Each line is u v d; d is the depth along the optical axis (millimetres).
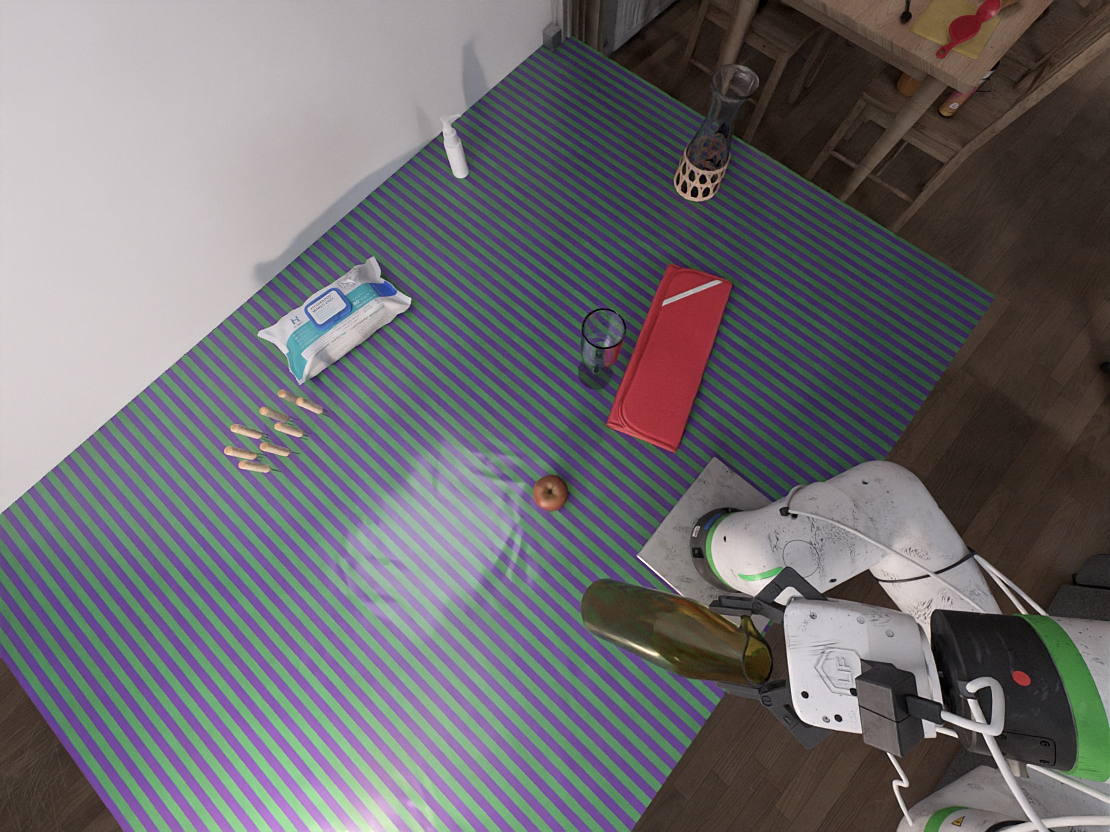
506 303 968
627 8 1959
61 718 768
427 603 807
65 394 815
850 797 1396
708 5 1745
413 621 799
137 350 866
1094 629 301
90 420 883
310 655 788
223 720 763
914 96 1380
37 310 702
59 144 603
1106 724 270
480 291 977
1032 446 1682
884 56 1377
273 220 909
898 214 1968
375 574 822
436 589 813
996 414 1717
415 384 922
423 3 860
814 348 927
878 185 2011
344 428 899
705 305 920
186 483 874
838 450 869
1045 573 1561
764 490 850
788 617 383
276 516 854
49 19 530
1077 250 1903
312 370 895
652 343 901
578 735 747
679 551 812
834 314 947
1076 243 1913
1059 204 1967
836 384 905
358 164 978
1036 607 538
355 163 970
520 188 1049
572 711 757
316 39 759
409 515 850
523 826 715
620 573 815
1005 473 1656
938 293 956
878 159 1585
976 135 1474
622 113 1104
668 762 734
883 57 1381
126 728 762
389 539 839
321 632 797
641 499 850
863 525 577
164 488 873
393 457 881
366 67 855
